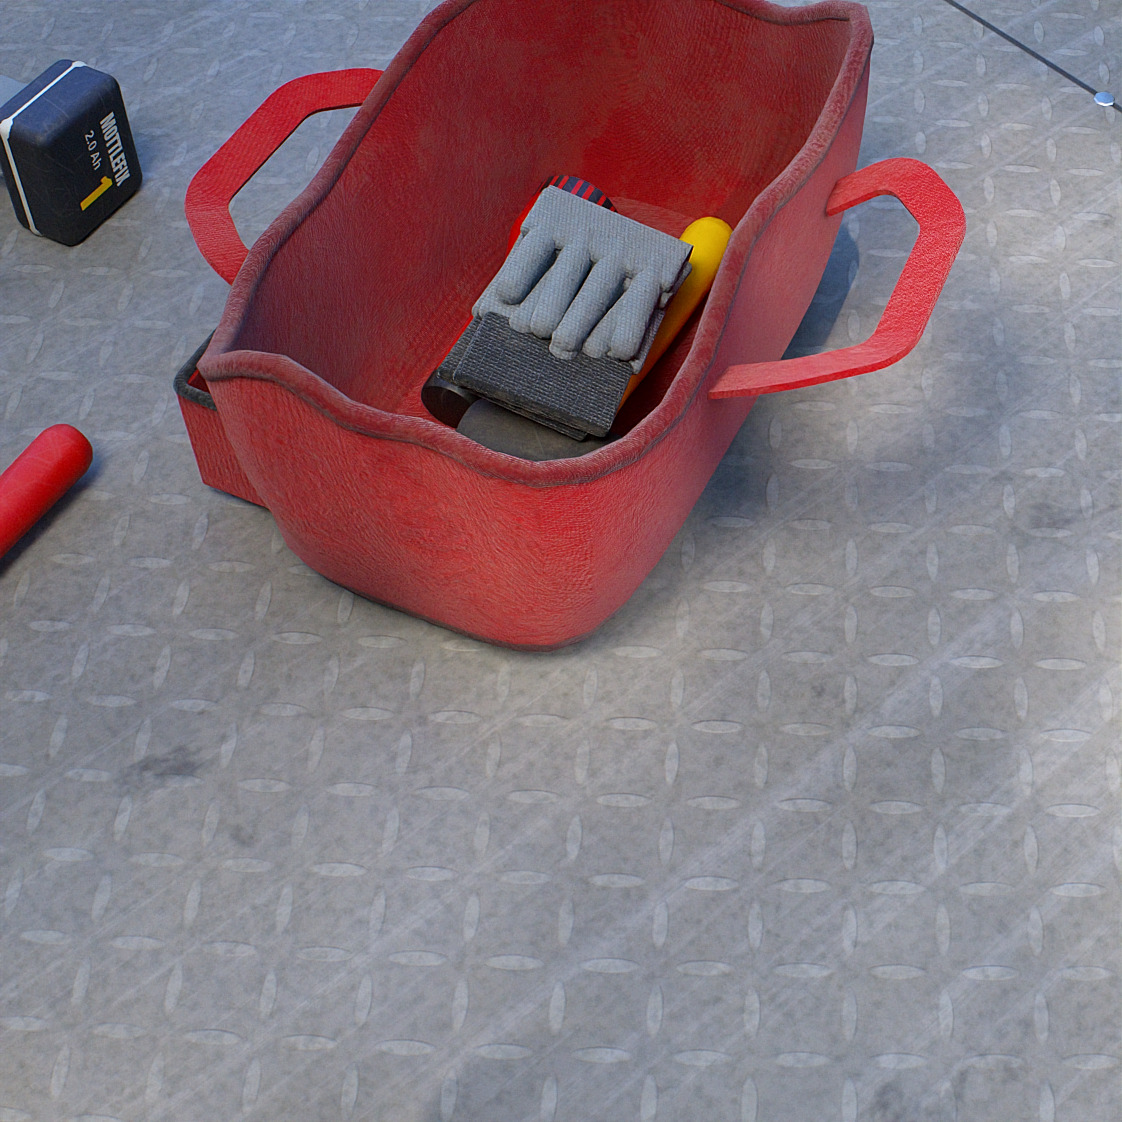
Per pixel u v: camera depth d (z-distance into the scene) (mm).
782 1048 859
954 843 942
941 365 1164
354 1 1355
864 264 1218
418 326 1105
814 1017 871
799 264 1033
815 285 1109
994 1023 878
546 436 1000
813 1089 847
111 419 1068
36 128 1095
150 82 1273
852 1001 879
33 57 1281
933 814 952
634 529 917
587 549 892
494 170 1158
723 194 1209
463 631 978
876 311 1190
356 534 906
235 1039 830
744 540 1058
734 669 999
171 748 928
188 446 1061
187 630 977
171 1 1337
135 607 983
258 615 989
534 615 935
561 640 963
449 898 891
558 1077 837
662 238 1093
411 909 885
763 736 973
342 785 926
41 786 904
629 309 1037
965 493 1097
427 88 1095
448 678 976
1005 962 900
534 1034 850
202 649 970
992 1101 852
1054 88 1363
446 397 1053
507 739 955
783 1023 867
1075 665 1023
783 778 957
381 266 1076
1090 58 1392
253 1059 824
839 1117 839
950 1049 867
